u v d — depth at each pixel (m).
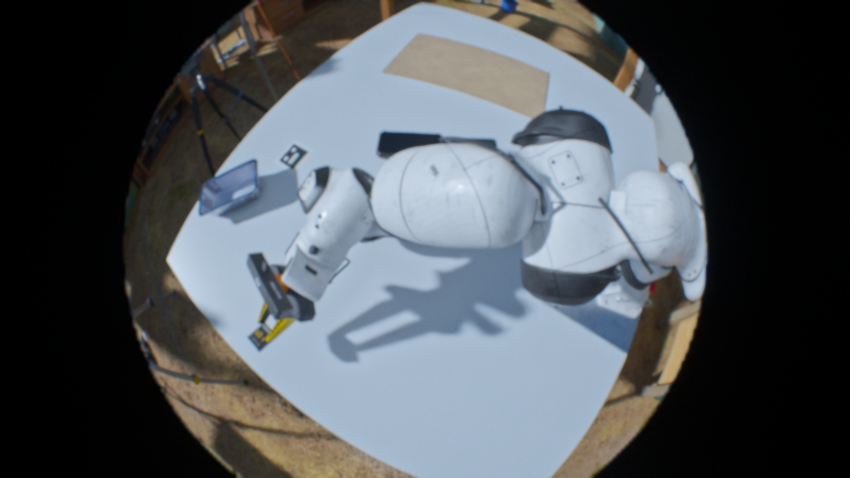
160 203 1.556
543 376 0.540
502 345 0.566
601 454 0.984
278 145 0.728
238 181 0.685
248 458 1.025
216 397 1.151
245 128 1.708
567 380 0.533
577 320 0.562
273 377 0.543
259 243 0.639
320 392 0.537
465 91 0.775
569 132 0.223
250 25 1.931
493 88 0.783
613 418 1.081
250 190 0.685
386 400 0.534
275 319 0.377
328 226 0.393
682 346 0.787
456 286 0.606
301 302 0.436
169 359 1.187
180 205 1.535
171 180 1.616
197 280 0.609
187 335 1.259
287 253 0.425
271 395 1.188
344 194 0.386
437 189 0.242
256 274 0.399
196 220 0.664
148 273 1.375
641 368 1.165
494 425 0.510
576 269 0.238
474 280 0.609
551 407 0.515
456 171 0.233
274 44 2.105
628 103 0.819
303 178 0.690
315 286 0.385
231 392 1.174
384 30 0.910
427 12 0.970
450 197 0.235
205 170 1.613
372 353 0.565
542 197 0.220
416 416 0.522
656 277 0.394
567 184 0.230
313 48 1.993
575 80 0.829
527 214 0.229
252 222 0.657
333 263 0.424
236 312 0.587
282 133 0.742
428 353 0.565
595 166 0.220
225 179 0.657
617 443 0.986
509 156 0.212
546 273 0.253
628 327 0.547
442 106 0.757
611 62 2.103
